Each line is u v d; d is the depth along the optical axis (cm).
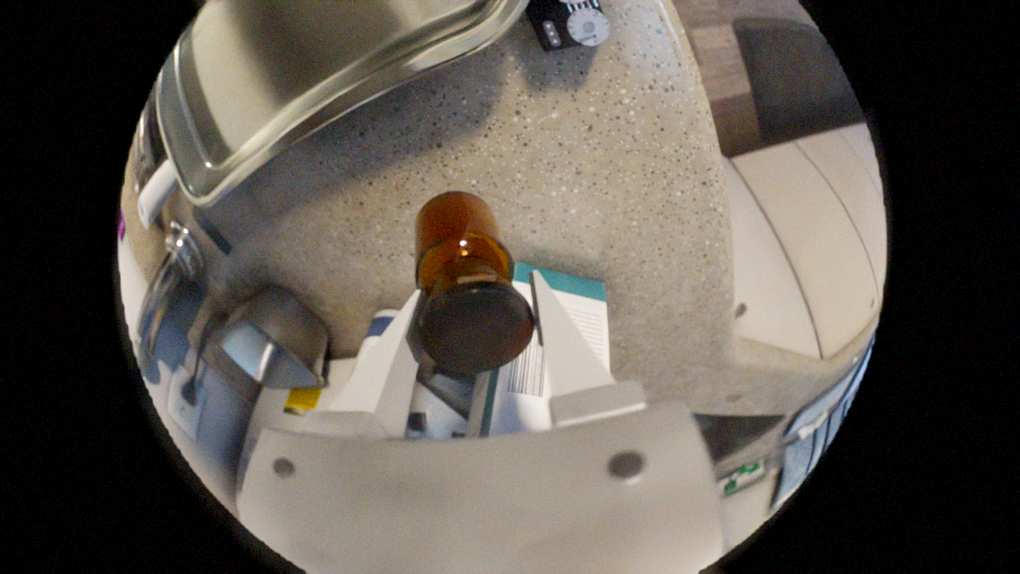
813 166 77.3
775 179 84.0
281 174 25.9
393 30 18.3
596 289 28.2
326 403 36.3
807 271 59.9
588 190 24.0
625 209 24.5
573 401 8.0
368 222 28.0
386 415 9.7
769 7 66.6
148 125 19.1
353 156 24.3
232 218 29.9
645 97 19.4
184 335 34.4
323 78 20.5
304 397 38.7
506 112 21.3
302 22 17.6
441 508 5.0
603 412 7.5
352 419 8.4
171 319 32.6
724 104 98.7
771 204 79.2
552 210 25.4
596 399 7.9
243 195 27.8
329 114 18.1
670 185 22.8
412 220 27.3
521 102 20.8
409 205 26.5
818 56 67.1
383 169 24.8
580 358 9.8
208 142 24.1
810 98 82.9
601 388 8.2
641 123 20.5
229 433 36.6
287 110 21.9
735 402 41.3
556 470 5.5
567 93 20.1
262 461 5.8
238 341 39.7
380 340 12.4
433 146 23.3
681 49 17.1
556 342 10.7
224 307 42.0
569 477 5.3
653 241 25.9
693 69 17.8
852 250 51.8
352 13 17.5
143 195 20.6
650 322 31.4
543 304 12.8
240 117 22.5
